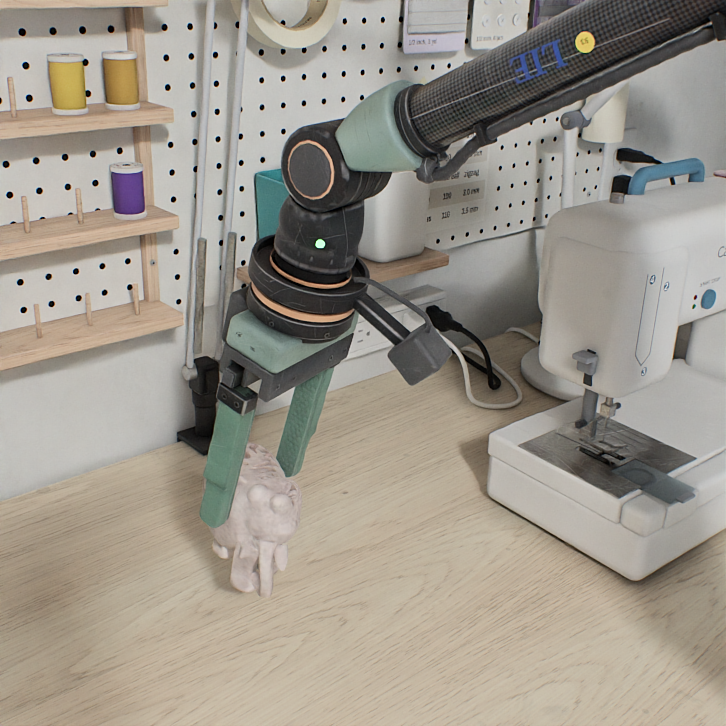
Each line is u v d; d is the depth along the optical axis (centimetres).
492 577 79.7
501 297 130.5
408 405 108.7
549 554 83.0
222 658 69.8
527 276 132.8
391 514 88.0
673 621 75.2
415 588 78.0
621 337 73.8
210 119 89.3
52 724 63.5
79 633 71.8
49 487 90.4
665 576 80.6
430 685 67.9
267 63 91.4
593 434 84.4
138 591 76.6
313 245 51.8
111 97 78.2
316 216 51.0
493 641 72.4
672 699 67.4
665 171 82.8
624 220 74.0
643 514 76.0
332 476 93.9
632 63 40.2
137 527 84.8
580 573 80.6
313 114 96.9
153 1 76.0
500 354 123.0
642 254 72.0
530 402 110.4
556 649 71.8
